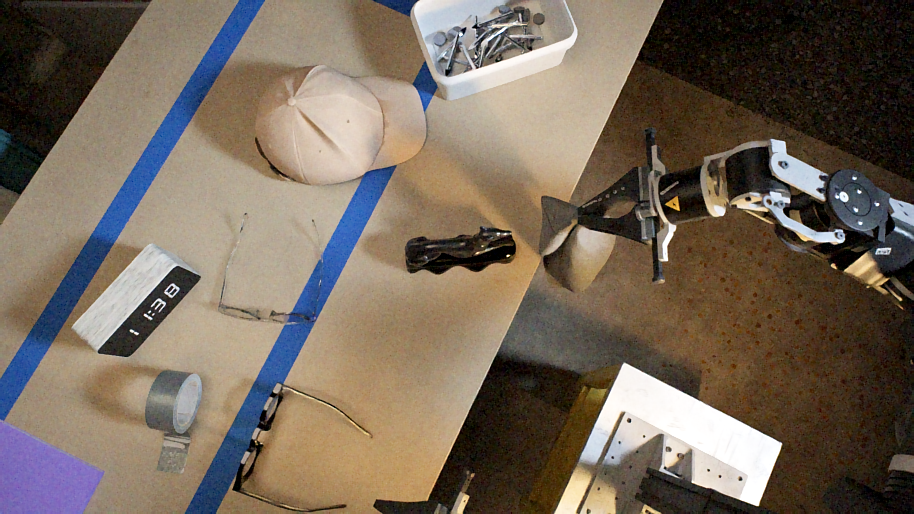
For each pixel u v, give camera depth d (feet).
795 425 5.343
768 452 3.815
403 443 2.869
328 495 2.823
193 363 2.964
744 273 5.642
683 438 3.841
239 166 3.181
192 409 2.877
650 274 5.652
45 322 3.017
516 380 5.461
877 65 6.077
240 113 3.246
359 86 3.110
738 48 6.139
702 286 5.621
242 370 2.953
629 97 6.040
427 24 3.255
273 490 2.832
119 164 3.193
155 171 3.181
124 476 2.854
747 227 5.736
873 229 2.028
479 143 3.190
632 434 3.819
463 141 3.194
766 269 5.647
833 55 6.108
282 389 2.802
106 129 3.237
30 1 5.238
